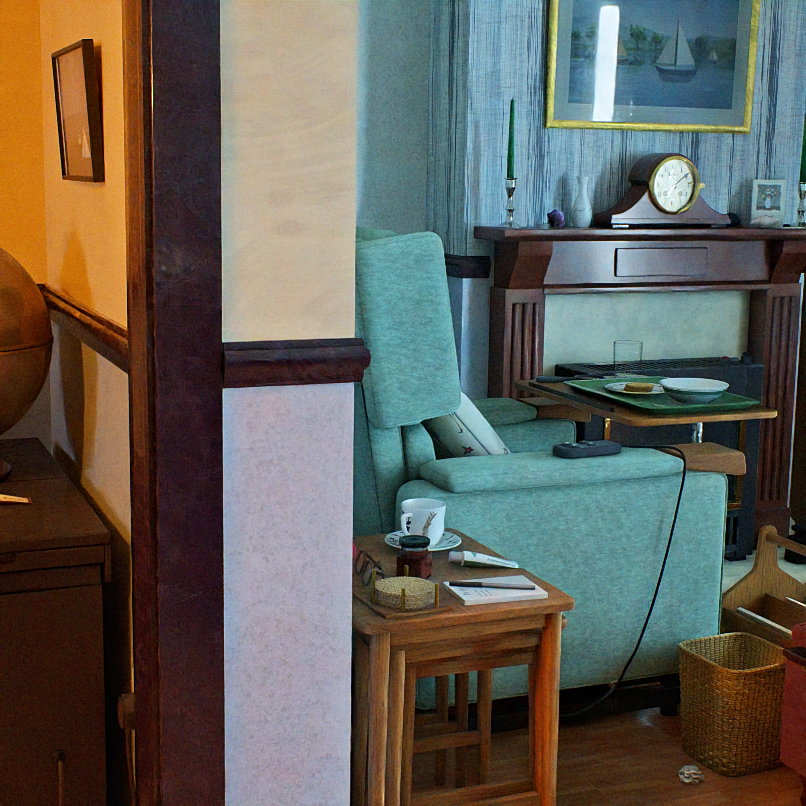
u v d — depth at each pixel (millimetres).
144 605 1957
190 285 1864
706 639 2963
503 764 2873
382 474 2834
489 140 3918
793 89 4289
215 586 1948
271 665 2014
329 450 1994
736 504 4186
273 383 1935
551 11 3904
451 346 2777
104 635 2375
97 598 2092
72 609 2080
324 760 2073
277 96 1880
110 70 2075
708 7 4106
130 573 2126
